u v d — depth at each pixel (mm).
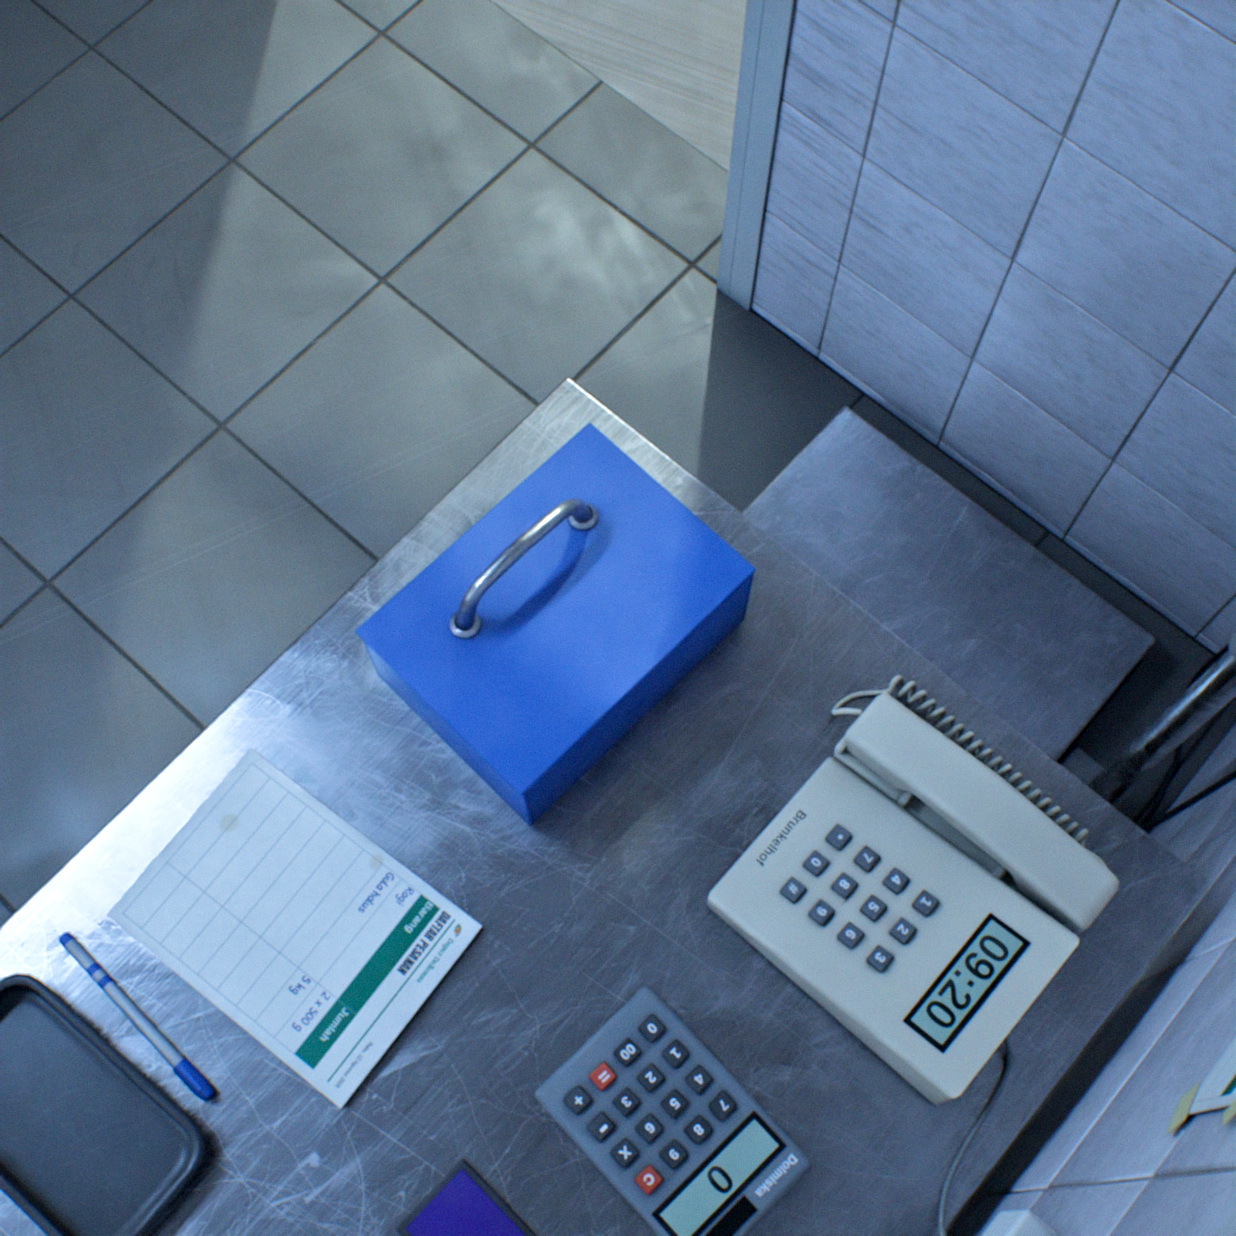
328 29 2296
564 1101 1010
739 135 1826
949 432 1993
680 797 1102
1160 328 1565
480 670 1043
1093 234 1533
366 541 1998
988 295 1724
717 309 2118
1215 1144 700
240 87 2259
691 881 1080
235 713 1127
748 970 1058
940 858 1040
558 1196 1007
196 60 2278
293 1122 1025
